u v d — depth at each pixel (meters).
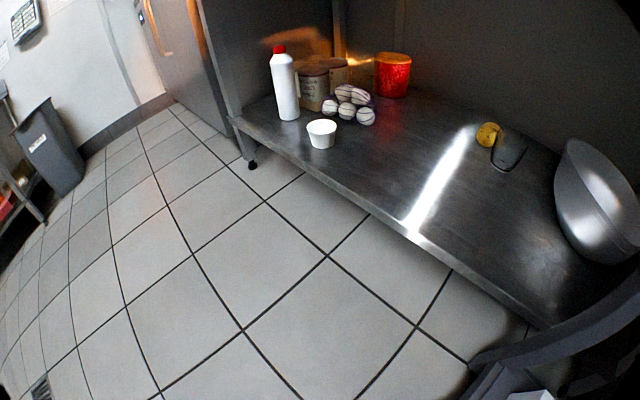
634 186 0.219
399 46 0.761
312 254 0.623
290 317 0.506
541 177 0.413
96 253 0.661
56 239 0.721
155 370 0.399
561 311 0.205
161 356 0.429
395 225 0.399
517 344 0.239
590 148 0.277
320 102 0.665
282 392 0.383
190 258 0.639
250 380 0.402
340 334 0.467
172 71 0.983
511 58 0.476
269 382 0.399
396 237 0.630
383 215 0.410
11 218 0.556
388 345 0.435
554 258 0.273
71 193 0.977
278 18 0.695
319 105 0.668
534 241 0.308
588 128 0.353
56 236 0.736
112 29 0.963
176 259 0.638
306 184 0.813
